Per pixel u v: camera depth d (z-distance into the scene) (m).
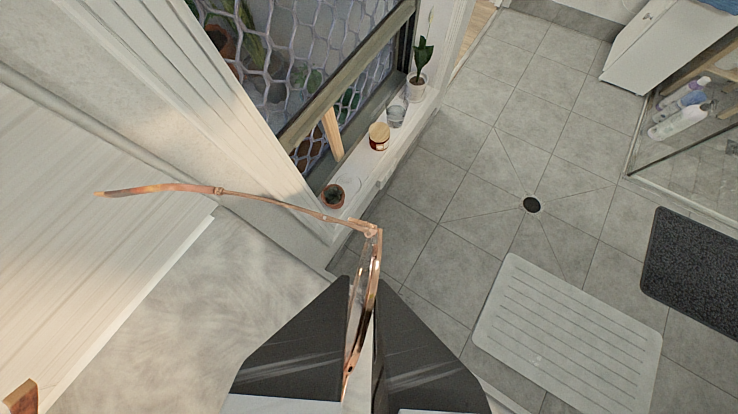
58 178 0.145
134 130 0.173
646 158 1.121
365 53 0.564
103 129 0.156
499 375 0.845
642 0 1.189
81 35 0.130
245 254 0.252
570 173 1.104
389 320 0.085
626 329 0.874
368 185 0.773
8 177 0.127
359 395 0.207
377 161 0.775
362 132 0.783
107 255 0.193
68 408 0.209
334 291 0.098
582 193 1.069
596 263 0.964
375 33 0.562
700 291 0.912
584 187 1.079
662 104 1.185
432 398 0.060
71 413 0.208
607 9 1.284
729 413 0.782
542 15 1.453
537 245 0.997
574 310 0.900
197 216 0.252
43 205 0.145
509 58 1.363
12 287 0.151
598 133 1.174
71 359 0.211
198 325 0.230
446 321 0.910
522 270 0.957
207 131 0.203
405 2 0.600
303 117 0.490
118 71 0.150
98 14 0.120
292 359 0.064
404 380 0.063
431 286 0.955
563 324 0.885
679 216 1.015
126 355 0.223
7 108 0.116
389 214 1.065
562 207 1.050
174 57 0.160
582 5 1.327
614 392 0.808
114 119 0.160
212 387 0.212
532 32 1.430
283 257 0.252
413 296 0.945
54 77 0.129
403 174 1.130
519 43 1.402
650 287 0.923
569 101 1.246
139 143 0.180
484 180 1.106
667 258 0.957
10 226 0.137
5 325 0.158
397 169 1.072
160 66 0.154
